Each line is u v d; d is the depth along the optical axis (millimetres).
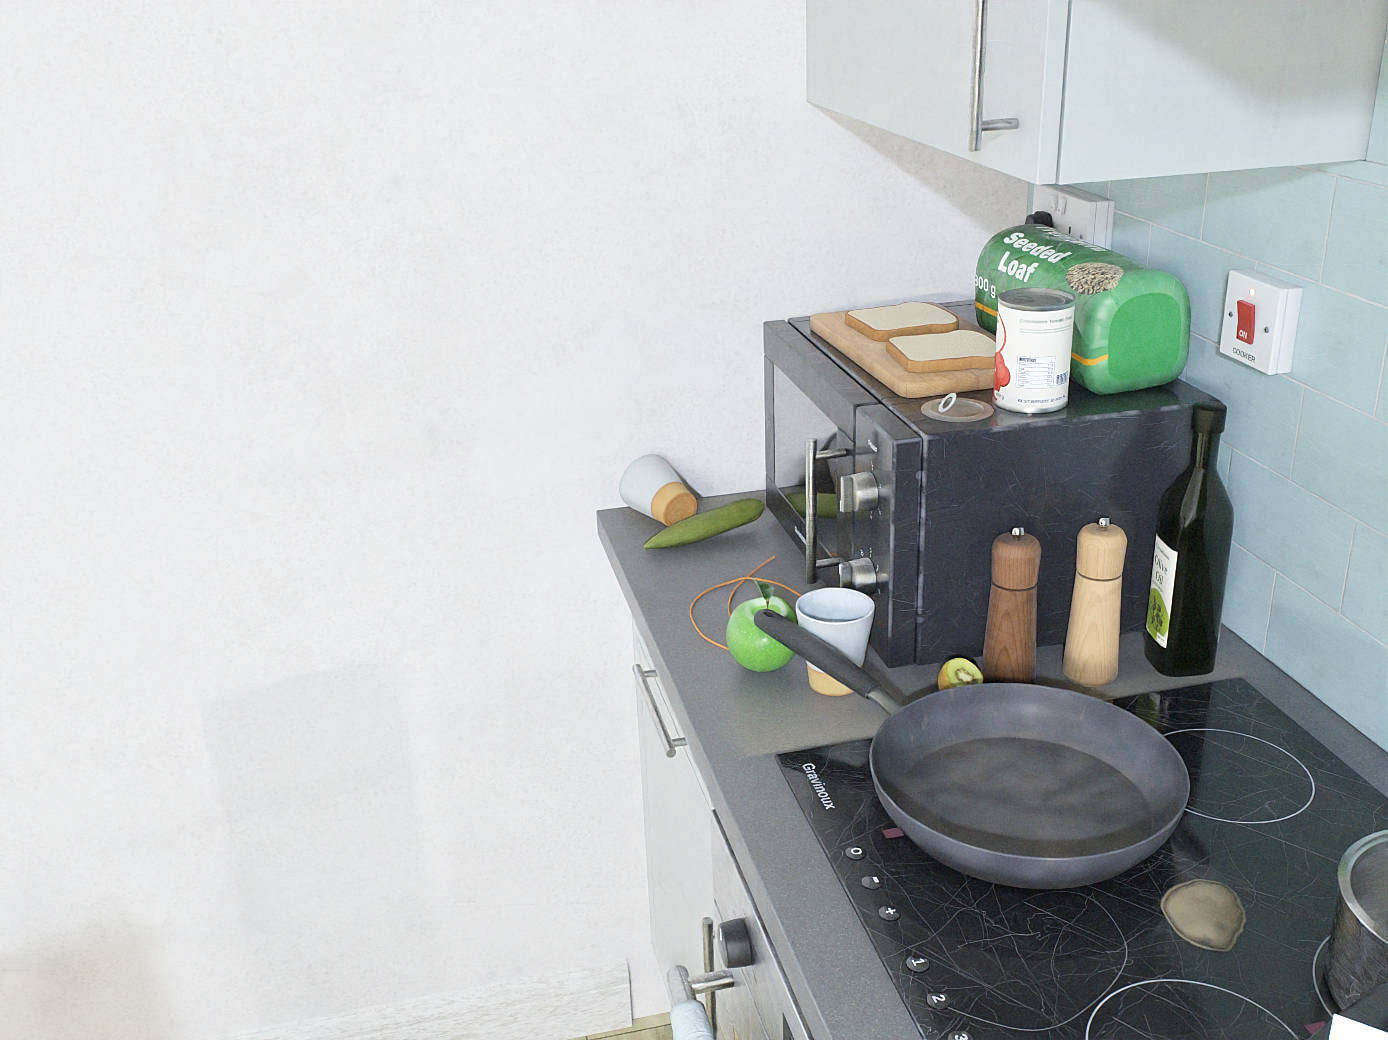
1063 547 1416
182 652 1820
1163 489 1417
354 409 1747
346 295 1689
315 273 1670
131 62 1535
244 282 1655
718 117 1710
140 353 1659
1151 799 1204
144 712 1841
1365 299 1232
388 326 1716
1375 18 1161
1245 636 1479
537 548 1881
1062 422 1358
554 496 1857
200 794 1908
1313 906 1082
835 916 1100
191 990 2029
